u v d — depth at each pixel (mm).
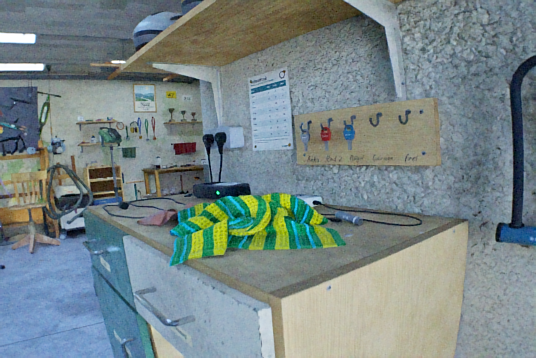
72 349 1543
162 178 5476
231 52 906
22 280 2525
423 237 469
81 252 3386
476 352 552
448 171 574
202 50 865
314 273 366
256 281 352
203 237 463
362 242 470
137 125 5124
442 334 531
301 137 784
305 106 819
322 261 403
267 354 316
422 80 585
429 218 582
